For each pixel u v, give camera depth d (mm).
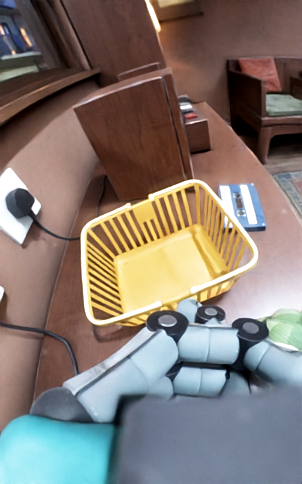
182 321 62
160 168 311
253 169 337
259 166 338
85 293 183
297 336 94
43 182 330
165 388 56
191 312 103
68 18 420
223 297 220
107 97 220
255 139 1713
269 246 238
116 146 284
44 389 205
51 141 361
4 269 226
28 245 278
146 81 200
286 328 102
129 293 259
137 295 254
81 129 499
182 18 1008
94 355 222
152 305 155
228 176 345
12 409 169
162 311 68
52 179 358
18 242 252
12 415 164
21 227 258
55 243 346
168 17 1003
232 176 342
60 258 353
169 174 319
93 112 238
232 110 1652
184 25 1061
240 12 877
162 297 242
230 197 296
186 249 273
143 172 321
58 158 383
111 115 242
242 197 288
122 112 237
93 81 621
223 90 1538
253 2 768
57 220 361
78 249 346
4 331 203
